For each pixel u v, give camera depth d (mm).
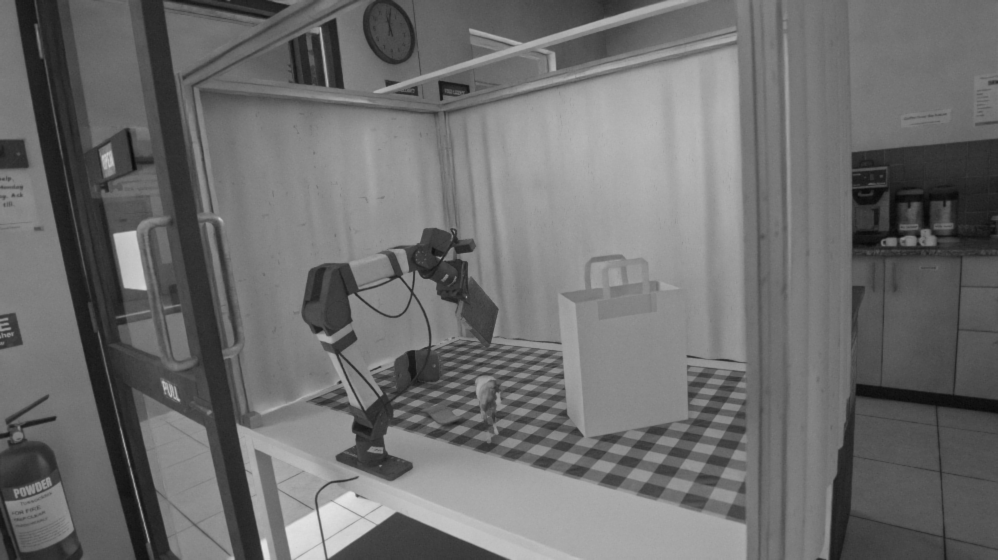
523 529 884
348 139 1783
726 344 1615
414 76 2636
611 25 1296
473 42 3101
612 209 1750
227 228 1455
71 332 1573
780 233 547
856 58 3166
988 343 2551
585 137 1764
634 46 4050
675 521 862
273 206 1561
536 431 1253
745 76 538
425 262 1219
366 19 2363
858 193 2982
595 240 1816
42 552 1391
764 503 617
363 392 1112
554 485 1011
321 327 1080
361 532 2217
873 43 3095
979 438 2410
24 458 1368
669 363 1210
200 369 1079
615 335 1182
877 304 2840
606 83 1684
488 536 927
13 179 1450
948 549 1735
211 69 1196
